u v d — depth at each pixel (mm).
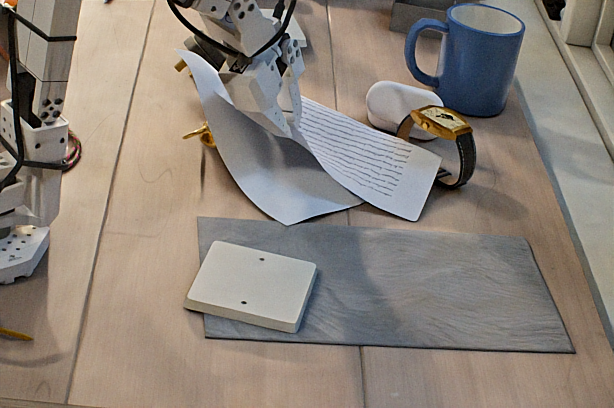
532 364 925
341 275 988
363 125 1165
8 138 921
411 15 1439
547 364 928
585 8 1501
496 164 1197
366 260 1012
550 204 1144
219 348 889
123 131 1148
